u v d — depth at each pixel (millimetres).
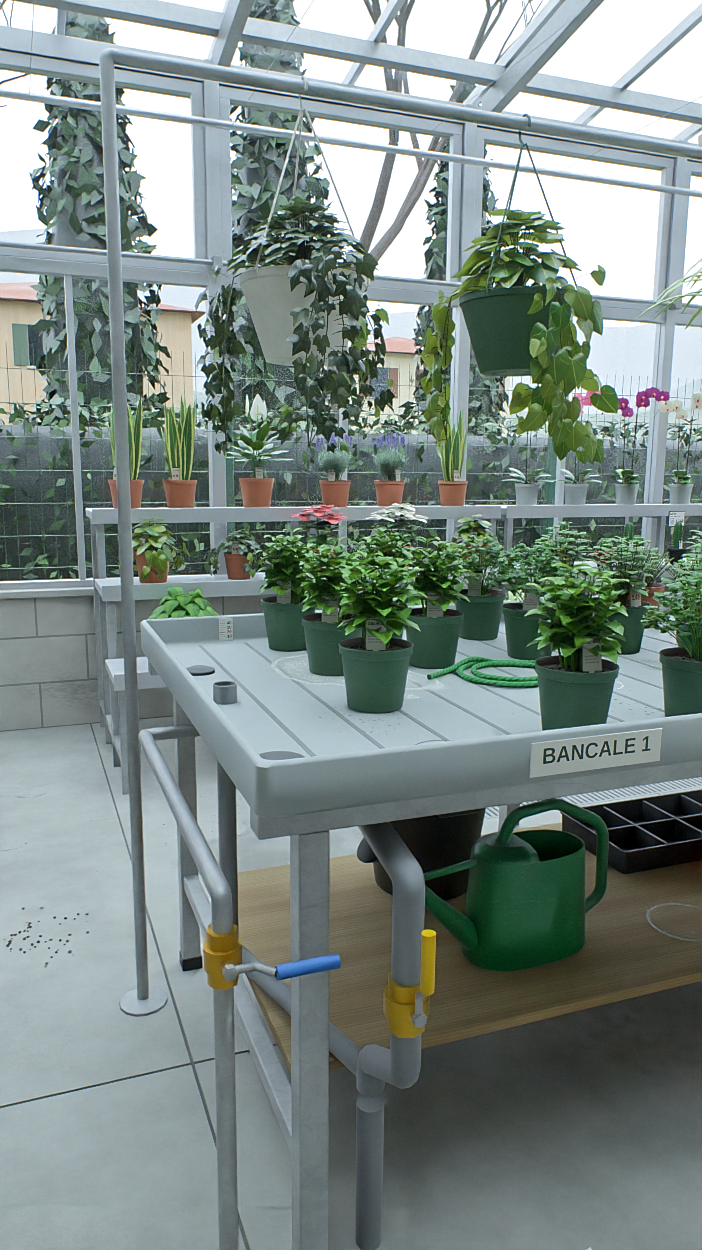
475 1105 1582
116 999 1885
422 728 1315
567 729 1127
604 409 1802
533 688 1560
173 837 2708
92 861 2539
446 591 1669
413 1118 1549
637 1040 1766
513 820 1567
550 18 3395
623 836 2065
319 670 1635
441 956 1606
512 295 1782
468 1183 1409
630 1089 1626
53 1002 1873
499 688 1558
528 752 1107
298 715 1378
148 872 2474
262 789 993
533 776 1112
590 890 1863
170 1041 1750
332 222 1709
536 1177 1422
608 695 1255
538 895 1549
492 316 1818
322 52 3534
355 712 1397
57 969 1995
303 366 1584
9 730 3773
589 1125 1536
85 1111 1558
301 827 1057
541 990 1505
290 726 1319
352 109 3869
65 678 3817
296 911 1088
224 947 1029
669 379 4677
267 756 1167
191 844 1156
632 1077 1658
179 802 1285
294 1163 1168
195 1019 1820
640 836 2053
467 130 4048
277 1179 1414
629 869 1935
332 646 1613
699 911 1779
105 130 1549
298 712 1395
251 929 1694
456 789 1078
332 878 1907
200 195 3711
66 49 3434
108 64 1530
